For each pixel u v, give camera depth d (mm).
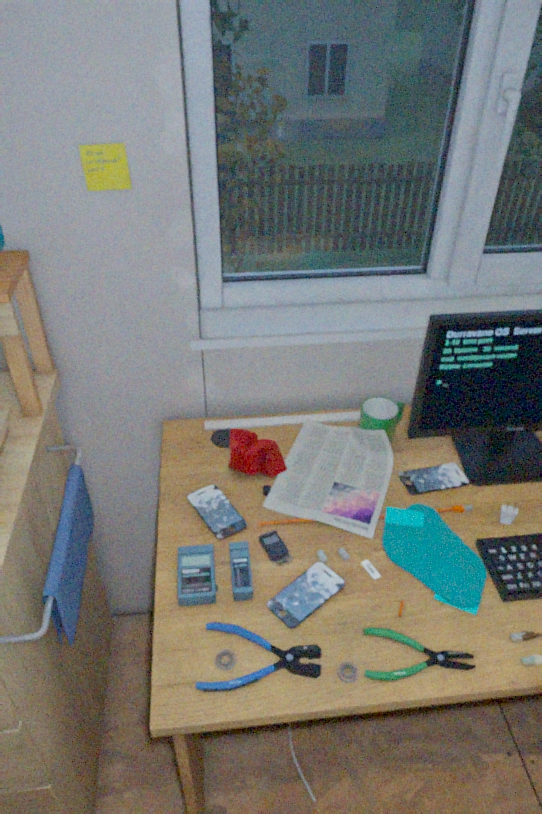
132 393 1329
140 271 1157
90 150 1013
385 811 1425
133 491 1513
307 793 1453
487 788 1466
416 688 891
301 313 1355
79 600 1085
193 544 1094
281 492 1196
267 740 1547
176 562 1062
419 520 1131
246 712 860
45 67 934
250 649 936
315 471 1245
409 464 1265
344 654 931
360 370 1363
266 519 1142
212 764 1501
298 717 869
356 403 1421
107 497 1515
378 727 1576
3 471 1022
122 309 1201
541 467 1246
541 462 1257
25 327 1174
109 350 1255
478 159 1203
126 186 1055
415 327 1314
